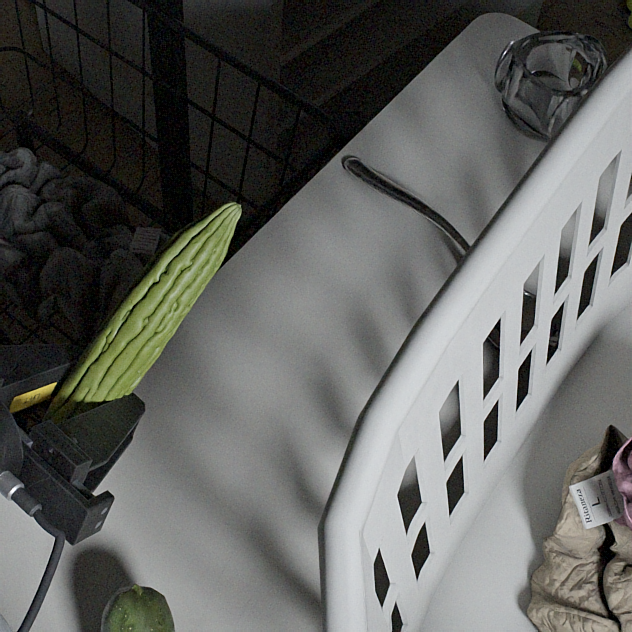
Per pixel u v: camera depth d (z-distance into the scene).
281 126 1.812
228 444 0.894
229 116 1.852
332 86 1.852
